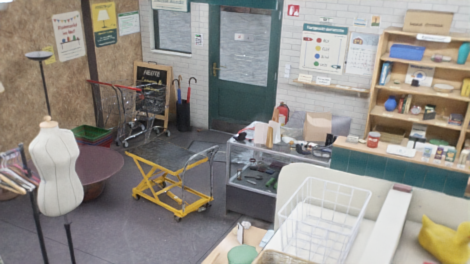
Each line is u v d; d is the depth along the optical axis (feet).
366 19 16.654
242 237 9.788
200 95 21.450
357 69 17.528
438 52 15.959
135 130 21.725
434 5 15.477
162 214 15.070
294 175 6.626
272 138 13.372
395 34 16.353
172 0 20.013
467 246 5.055
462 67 14.916
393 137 17.067
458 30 15.463
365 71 17.421
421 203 5.915
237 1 9.118
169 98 21.847
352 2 16.641
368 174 12.178
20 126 16.691
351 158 12.216
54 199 9.705
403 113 16.965
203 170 18.076
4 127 16.094
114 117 21.285
